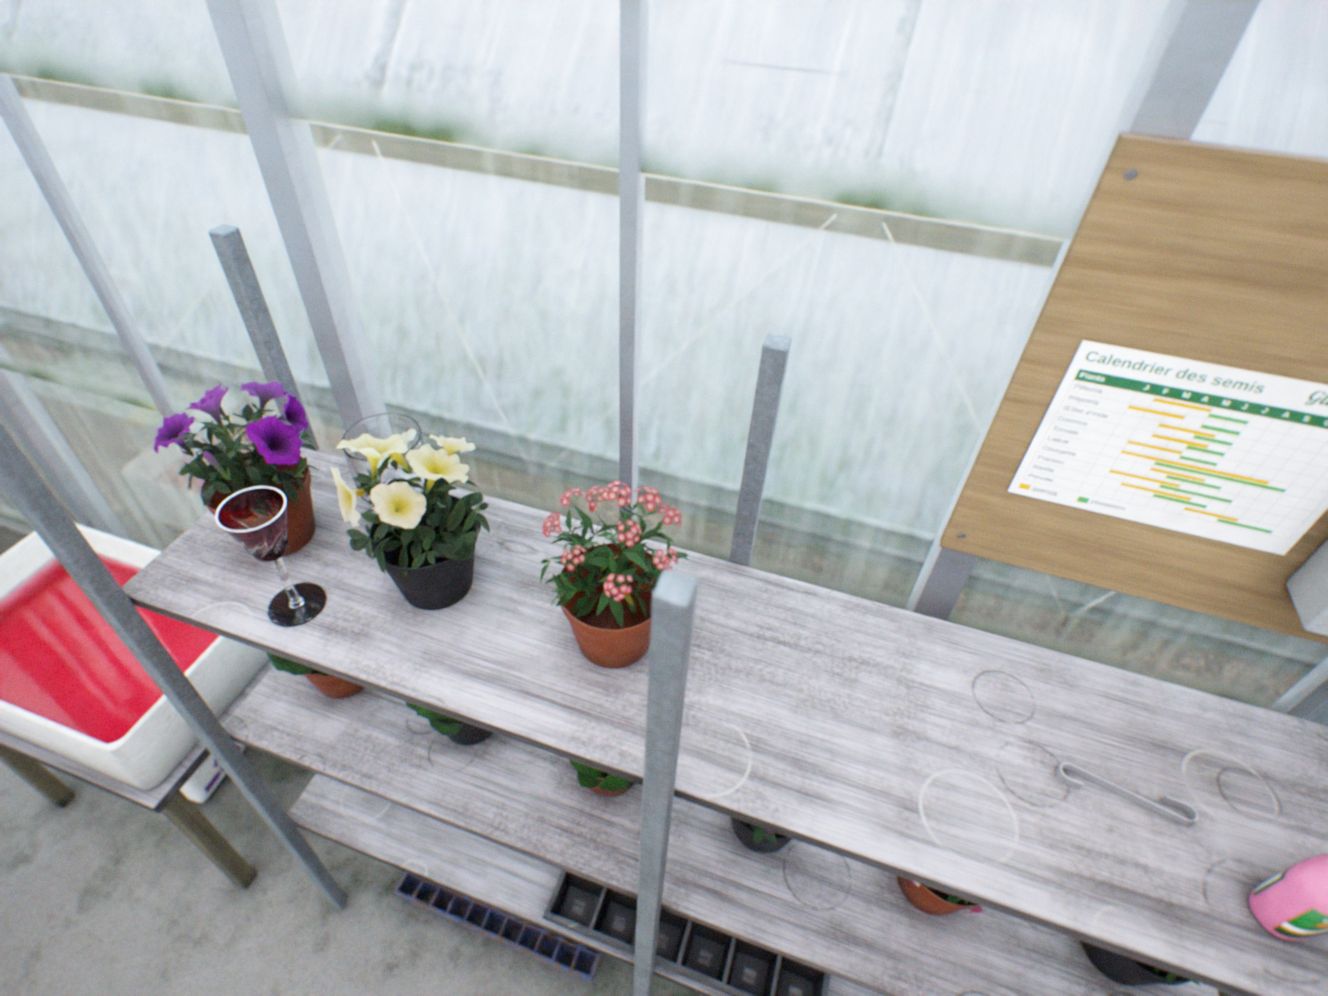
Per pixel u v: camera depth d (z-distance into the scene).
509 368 2.889
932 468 2.534
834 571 2.639
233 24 0.842
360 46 2.961
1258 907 0.736
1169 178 0.630
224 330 3.225
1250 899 0.748
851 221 2.479
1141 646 2.439
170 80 3.177
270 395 0.982
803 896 1.094
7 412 1.625
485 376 2.924
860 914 1.079
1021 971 1.032
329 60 2.994
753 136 2.598
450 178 2.855
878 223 2.454
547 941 1.731
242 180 3.083
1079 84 2.391
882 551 2.626
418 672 0.921
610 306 2.741
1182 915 0.742
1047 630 2.475
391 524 0.875
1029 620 2.504
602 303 2.748
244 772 1.306
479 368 2.924
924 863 0.771
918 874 0.764
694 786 0.824
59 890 1.786
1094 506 0.857
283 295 3.106
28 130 1.097
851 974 1.022
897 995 1.006
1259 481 0.773
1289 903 0.703
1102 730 0.893
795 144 2.564
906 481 2.568
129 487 2.840
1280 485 0.768
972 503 0.913
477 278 2.861
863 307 2.516
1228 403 0.732
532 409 2.901
